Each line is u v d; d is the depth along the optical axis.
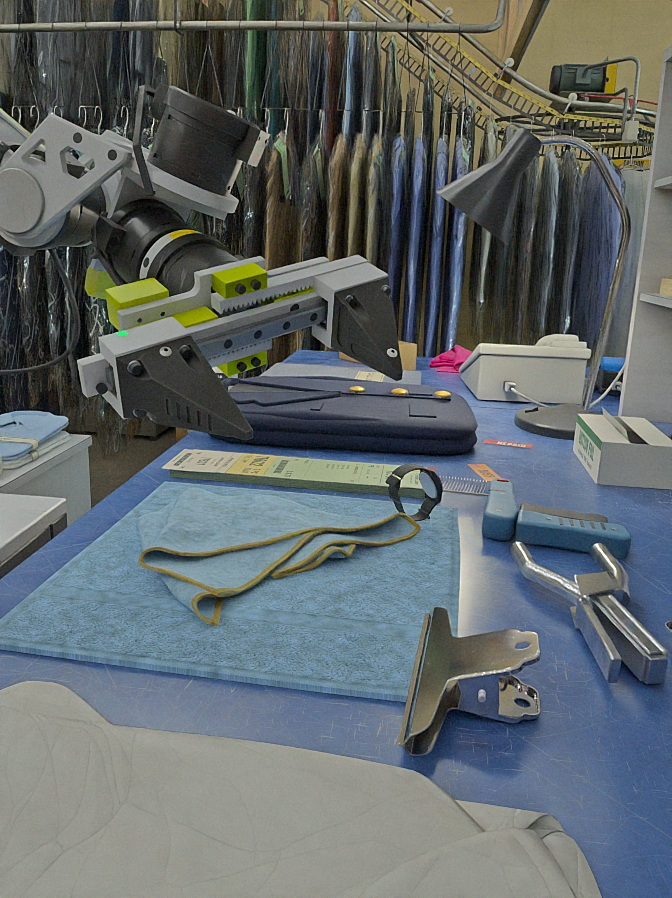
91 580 0.540
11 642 0.452
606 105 2.834
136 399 0.377
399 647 0.469
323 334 0.460
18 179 0.467
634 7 3.749
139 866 0.277
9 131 0.515
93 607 0.501
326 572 0.572
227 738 0.346
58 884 0.265
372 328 0.428
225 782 0.314
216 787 0.311
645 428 0.894
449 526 0.677
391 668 0.445
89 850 0.282
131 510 0.682
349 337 0.439
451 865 0.282
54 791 0.306
